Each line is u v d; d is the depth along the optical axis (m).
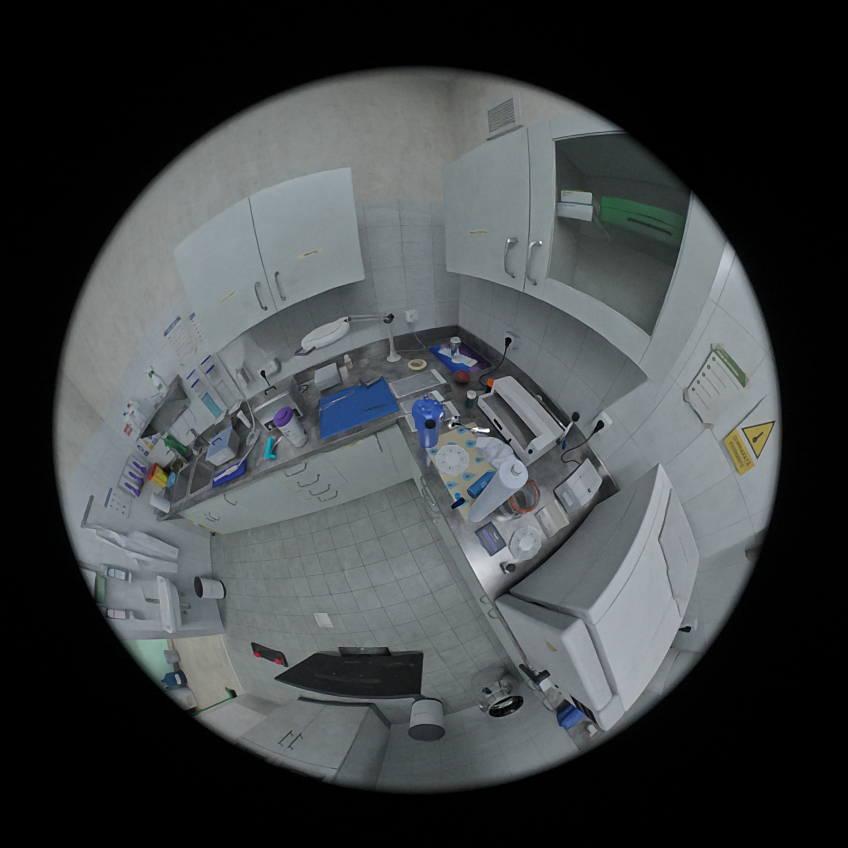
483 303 0.935
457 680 0.408
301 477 0.949
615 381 0.391
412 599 0.995
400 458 1.219
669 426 0.180
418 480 1.229
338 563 1.174
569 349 0.562
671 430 0.172
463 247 0.456
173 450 0.573
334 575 1.102
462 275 0.943
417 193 0.403
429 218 0.571
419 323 1.187
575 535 0.420
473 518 0.550
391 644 0.710
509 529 0.540
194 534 0.782
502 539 0.509
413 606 0.954
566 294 0.258
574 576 0.212
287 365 0.986
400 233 0.627
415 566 1.175
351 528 1.376
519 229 0.230
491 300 0.861
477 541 0.532
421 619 0.874
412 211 0.512
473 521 0.569
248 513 0.973
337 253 0.443
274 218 0.183
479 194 0.207
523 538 0.489
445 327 1.258
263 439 0.848
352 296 0.864
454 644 0.689
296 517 1.407
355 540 1.311
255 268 0.307
